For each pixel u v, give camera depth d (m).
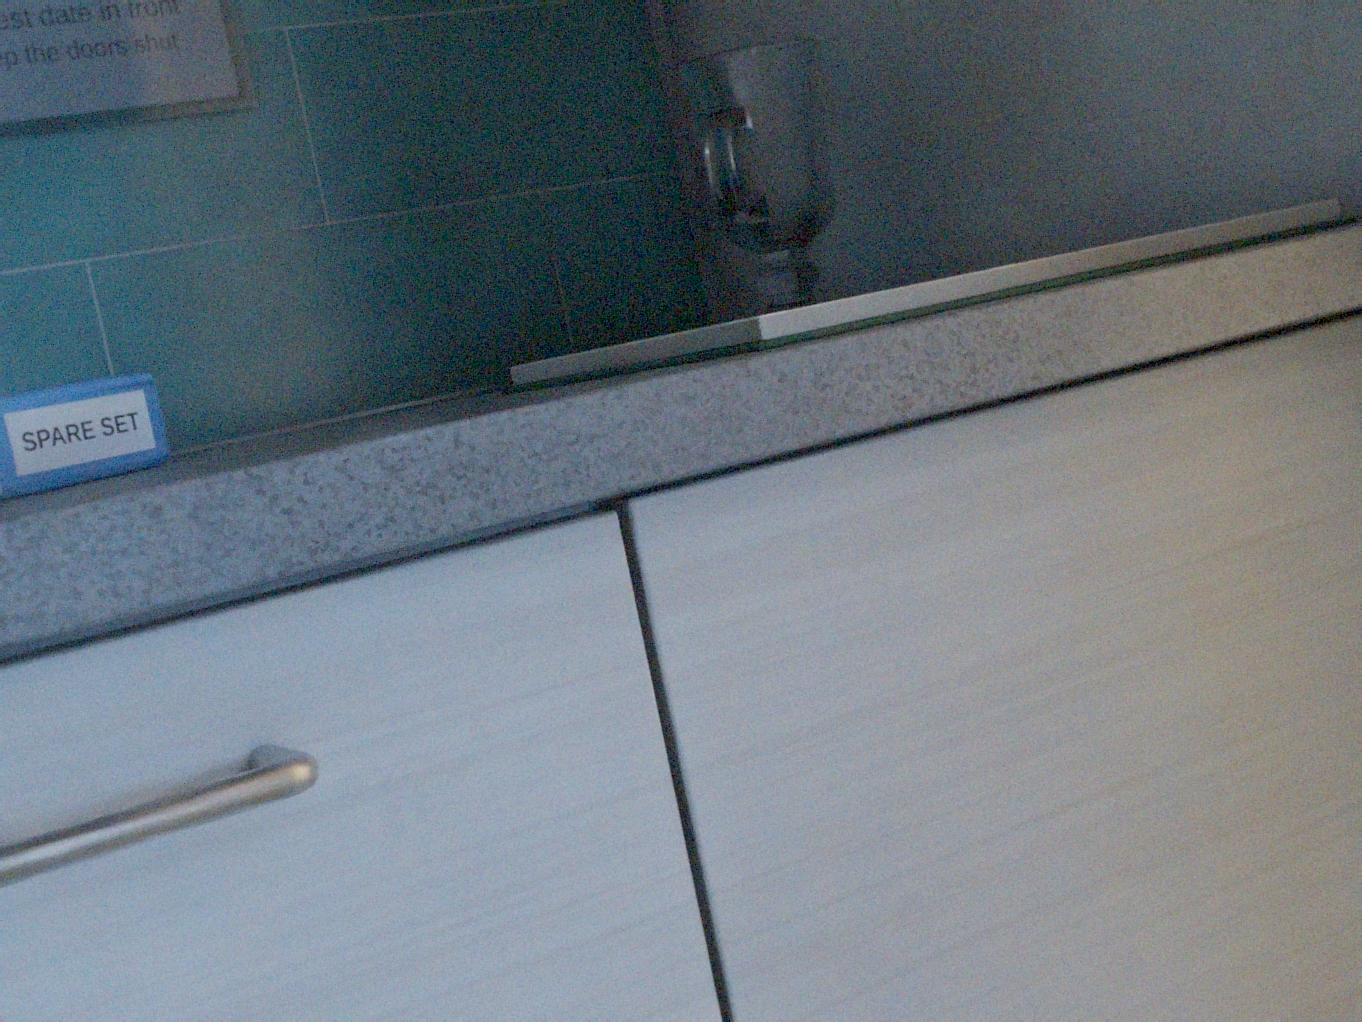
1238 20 0.921
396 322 1.208
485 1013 0.579
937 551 0.673
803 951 0.640
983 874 0.680
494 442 0.564
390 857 0.565
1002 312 0.666
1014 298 0.692
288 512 0.531
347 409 1.189
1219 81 0.939
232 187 1.155
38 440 0.786
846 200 1.201
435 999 0.571
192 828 0.535
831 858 0.647
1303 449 0.771
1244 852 0.748
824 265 1.234
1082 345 0.684
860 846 0.653
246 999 0.541
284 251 1.171
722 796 0.625
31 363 1.092
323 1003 0.553
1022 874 0.689
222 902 0.539
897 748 0.662
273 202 1.168
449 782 0.575
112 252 1.117
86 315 1.108
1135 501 0.723
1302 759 0.766
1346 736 0.780
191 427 1.138
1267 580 0.758
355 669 0.561
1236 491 0.751
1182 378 0.737
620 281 1.292
